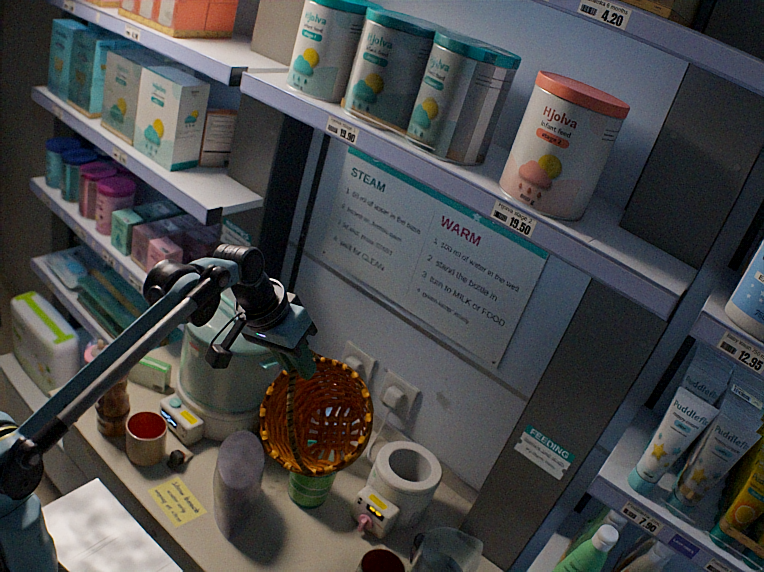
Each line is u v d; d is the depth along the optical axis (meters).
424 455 1.194
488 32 0.978
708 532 0.741
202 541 1.032
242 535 1.068
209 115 1.253
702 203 0.761
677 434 0.747
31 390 1.818
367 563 1.053
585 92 0.718
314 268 1.381
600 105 0.699
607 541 0.854
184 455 1.148
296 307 0.783
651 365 0.972
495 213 0.790
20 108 2.181
